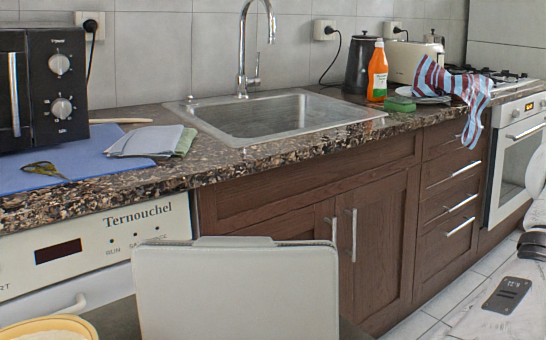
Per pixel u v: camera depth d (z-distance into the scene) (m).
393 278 1.353
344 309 1.162
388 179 1.263
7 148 0.664
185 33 1.273
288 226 0.976
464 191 1.666
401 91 1.543
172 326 0.484
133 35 1.140
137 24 1.146
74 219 0.599
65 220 0.589
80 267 0.607
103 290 0.642
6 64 0.654
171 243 0.492
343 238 1.132
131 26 1.132
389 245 1.315
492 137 1.775
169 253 0.478
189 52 1.291
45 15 0.941
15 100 0.642
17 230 0.506
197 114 1.214
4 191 0.553
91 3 1.032
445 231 1.572
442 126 1.466
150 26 1.179
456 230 1.551
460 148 1.582
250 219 0.888
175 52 1.253
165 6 1.210
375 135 1.136
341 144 1.039
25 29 0.695
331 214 1.088
